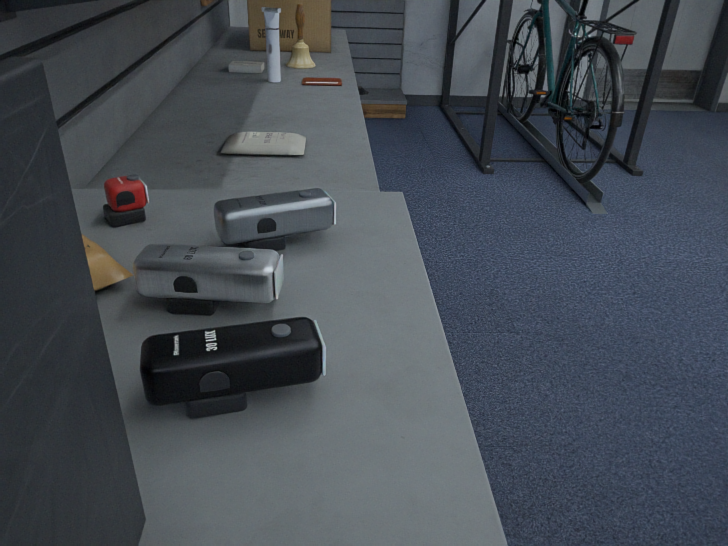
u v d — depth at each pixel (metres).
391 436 0.337
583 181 3.032
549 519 1.364
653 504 1.411
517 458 1.518
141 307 0.439
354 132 1.164
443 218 2.758
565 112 3.099
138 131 1.120
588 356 1.896
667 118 4.425
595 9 4.225
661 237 2.667
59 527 0.187
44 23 0.755
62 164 0.189
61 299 0.188
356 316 0.439
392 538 0.281
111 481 0.233
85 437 0.207
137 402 0.354
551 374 1.812
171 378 0.323
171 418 0.343
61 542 0.188
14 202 0.160
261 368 0.336
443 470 0.318
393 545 0.278
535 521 1.358
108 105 0.980
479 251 2.488
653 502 1.416
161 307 0.440
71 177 0.835
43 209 0.176
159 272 0.414
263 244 0.513
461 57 4.332
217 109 1.269
